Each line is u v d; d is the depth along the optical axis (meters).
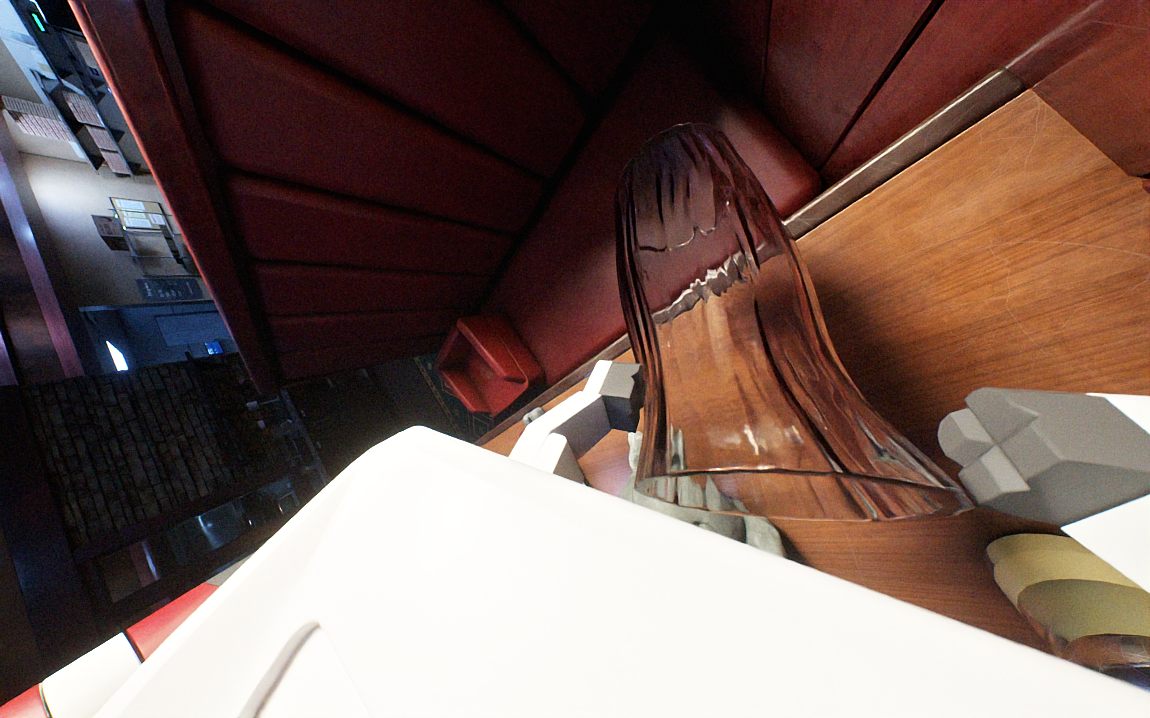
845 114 0.260
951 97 0.170
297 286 0.507
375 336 0.771
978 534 0.191
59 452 2.143
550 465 0.060
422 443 0.070
